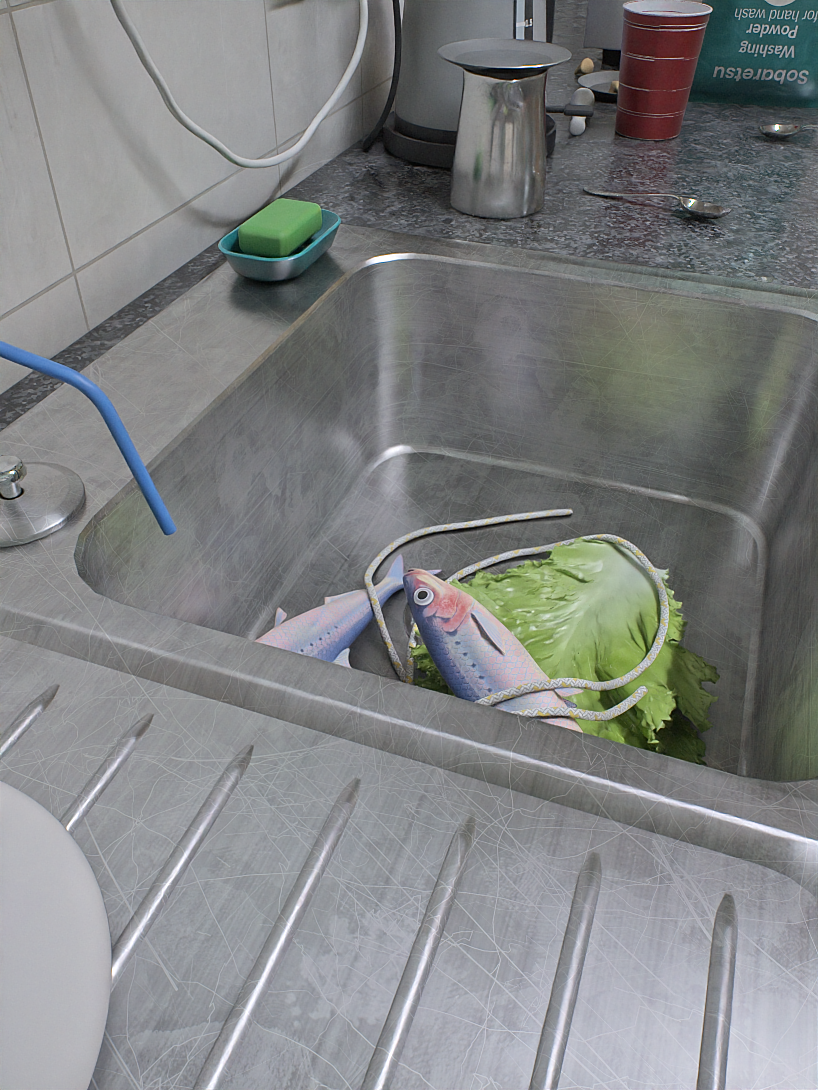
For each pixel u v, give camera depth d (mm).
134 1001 272
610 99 1082
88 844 313
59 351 588
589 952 284
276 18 750
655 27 884
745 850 310
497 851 312
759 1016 269
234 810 324
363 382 741
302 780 334
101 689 368
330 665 370
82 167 570
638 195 799
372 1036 265
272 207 682
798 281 676
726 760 543
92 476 473
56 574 413
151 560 497
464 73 731
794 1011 271
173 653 375
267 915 293
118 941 284
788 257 712
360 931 289
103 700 363
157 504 445
